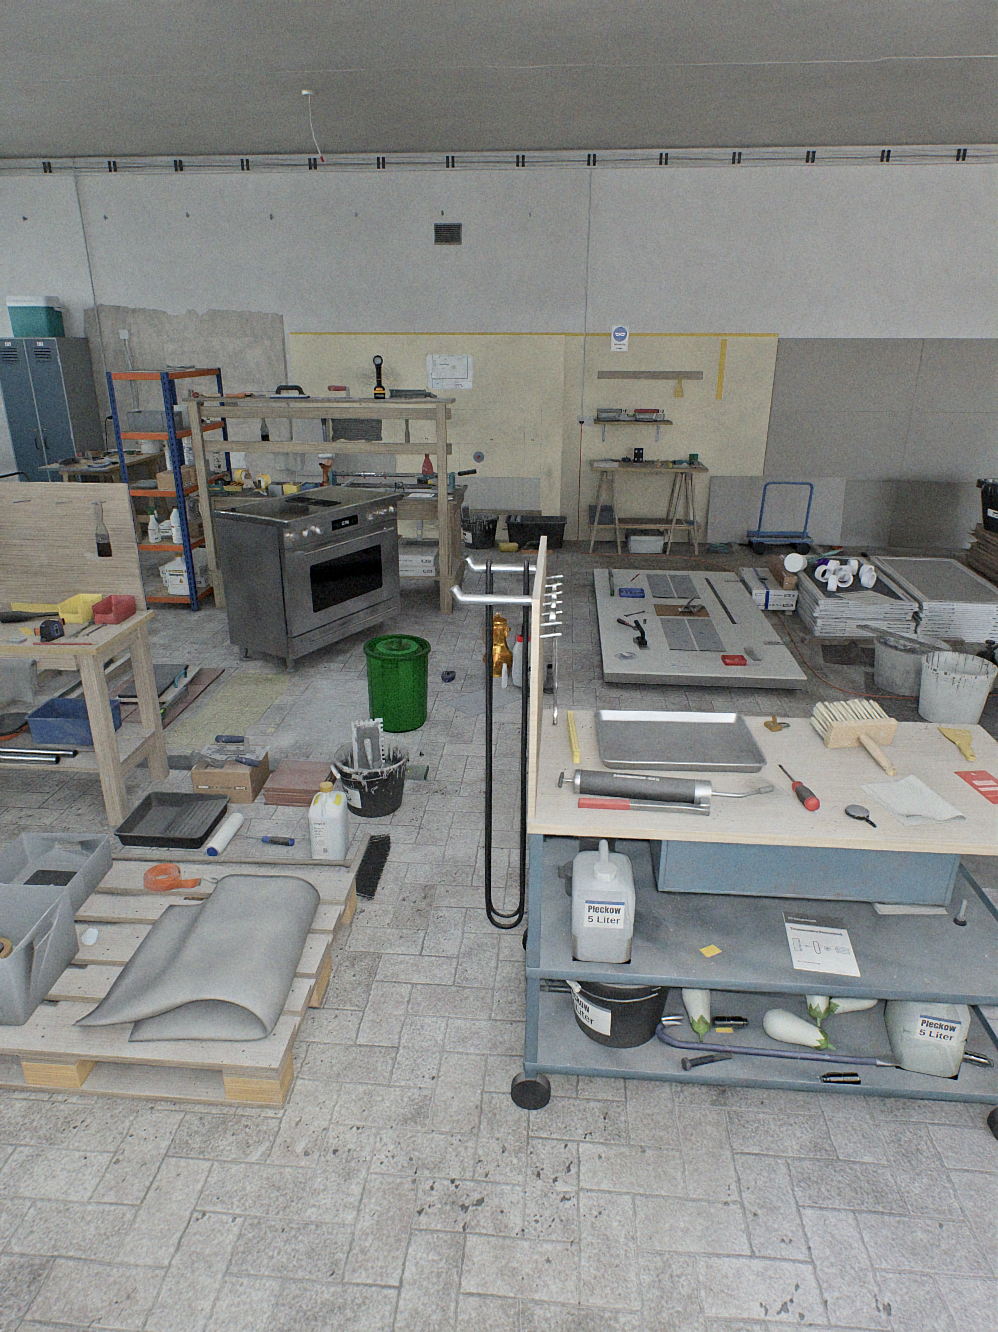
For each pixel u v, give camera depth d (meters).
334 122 5.969
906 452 7.458
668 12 3.926
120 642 3.288
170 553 7.485
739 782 1.977
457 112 5.694
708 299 7.162
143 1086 2.149
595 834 1.805
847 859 1.782
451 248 7.185
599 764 2.059
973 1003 1.880
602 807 1.860
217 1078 2.173
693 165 6.769
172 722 4.221
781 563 6.146
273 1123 2.075
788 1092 2.163
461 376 7.521
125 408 7.901
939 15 3.956
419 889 2.953
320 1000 2.424
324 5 3.851
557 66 4.708
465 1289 1.715
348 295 7.387
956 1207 1.879
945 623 5.335
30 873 2.785
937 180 6.717
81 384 7.621
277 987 2.185
